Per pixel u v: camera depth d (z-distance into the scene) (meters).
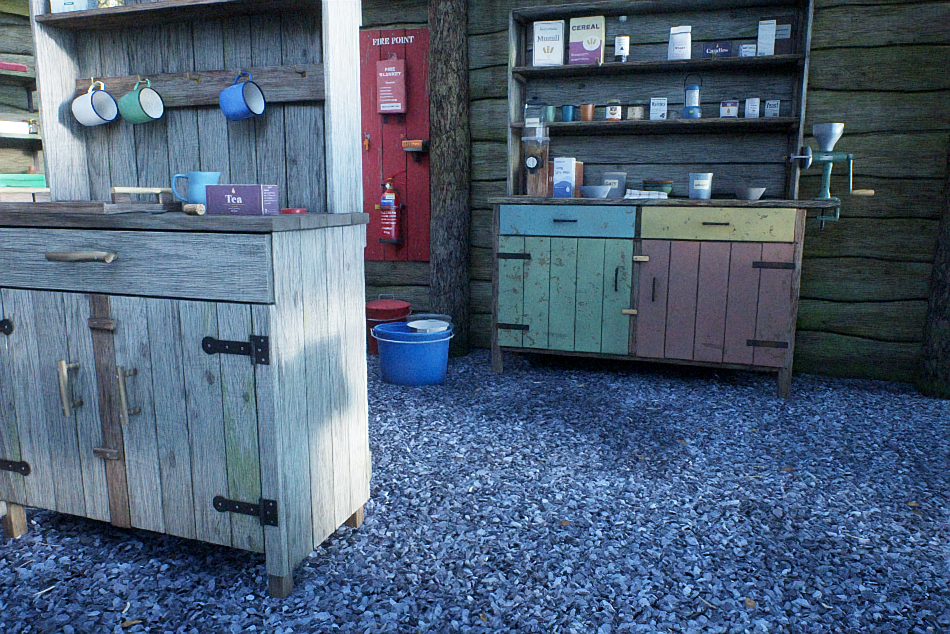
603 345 3.231
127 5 1.673
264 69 1.708
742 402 2.974
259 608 1.487
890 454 2.386
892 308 3.246
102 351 1.530
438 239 3.680
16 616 1.438
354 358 1.731
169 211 1.726
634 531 1.863
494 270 3.356
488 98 3.703
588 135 3.521
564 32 3.344
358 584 1.585
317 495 1.595
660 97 3.250
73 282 1.524
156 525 1.570
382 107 3.807
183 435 1.498
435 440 2.499
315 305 1.536
